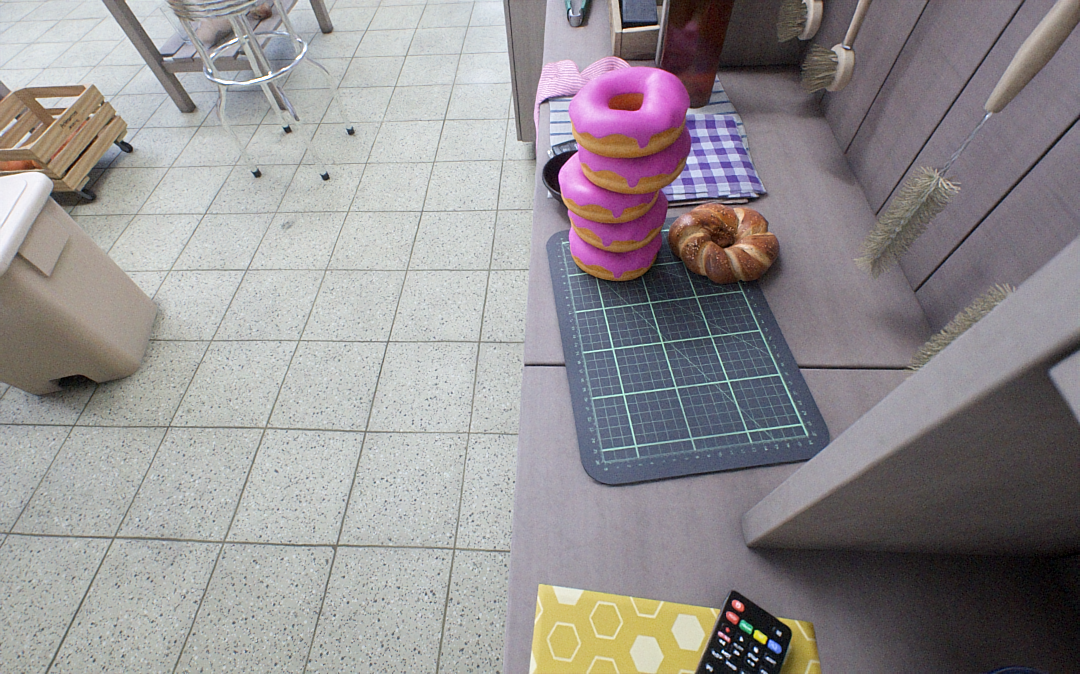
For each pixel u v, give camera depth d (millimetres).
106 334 1444
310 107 2381
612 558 381
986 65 418
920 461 213
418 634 1105
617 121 381
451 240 1811
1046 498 249
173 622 1145
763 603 358
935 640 340
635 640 350
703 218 533
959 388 171
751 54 757
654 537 388
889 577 363
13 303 1204
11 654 1126
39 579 1215
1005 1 400
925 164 490
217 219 1949
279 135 2259
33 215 1242
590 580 373
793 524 314
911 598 355
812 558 373
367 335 1585
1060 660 330
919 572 364
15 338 1299
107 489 1338
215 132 2302
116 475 1360
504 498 1266
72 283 1353
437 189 1980
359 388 1475
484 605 1131
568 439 438
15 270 1190
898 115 531
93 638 1135
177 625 1141
